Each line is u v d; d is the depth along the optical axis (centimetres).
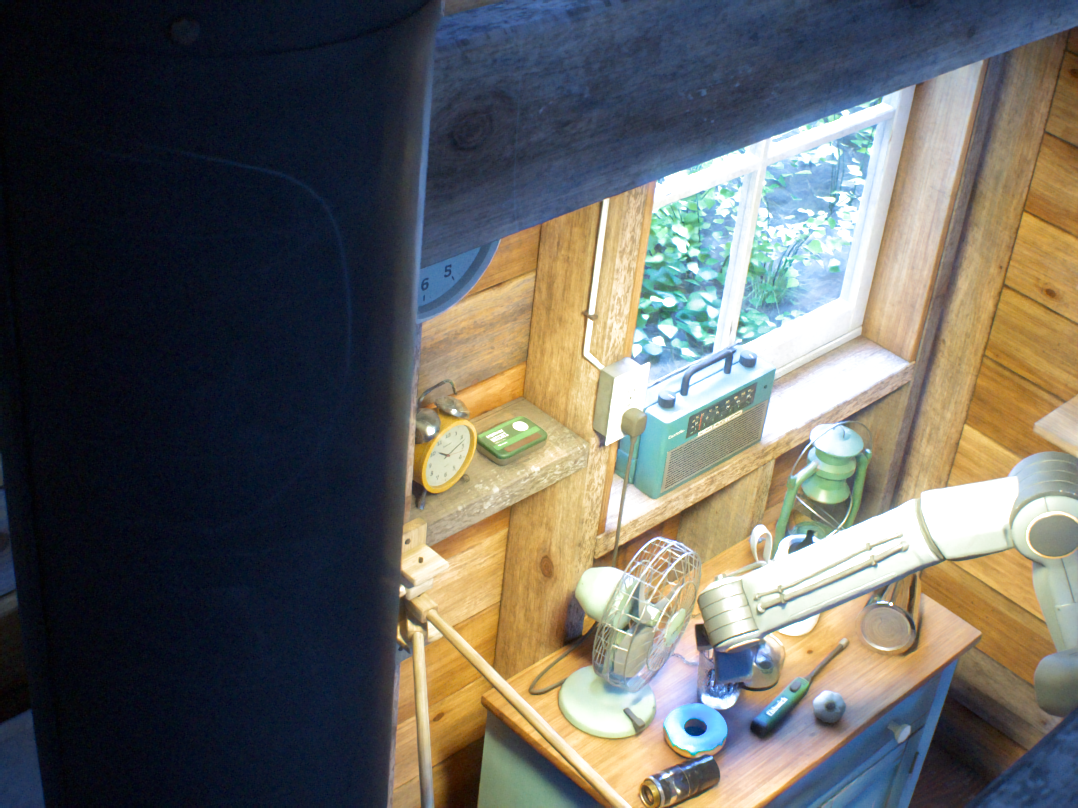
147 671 59.7
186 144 48.0
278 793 64.4
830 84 135.9
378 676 66.2
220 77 46.9
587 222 230.2
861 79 138.9
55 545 58.1
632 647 244.1
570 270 236.2
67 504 56.5
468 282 203.1
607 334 235.3
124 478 54.9
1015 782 56.9
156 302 50.9
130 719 61.3
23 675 207.4
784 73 130.5
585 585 244.7
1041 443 327.1
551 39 109.7
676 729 249.4
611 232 227.4
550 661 263.7
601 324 235.2
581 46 112.2
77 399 53.6
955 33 146.3
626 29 114.6
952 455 344.8
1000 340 326.4
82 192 49.2
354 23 48.2
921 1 139.8
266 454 55.0
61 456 55.4
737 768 248.4
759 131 131.9
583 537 256.3
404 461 62.6
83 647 60.2
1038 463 193.1
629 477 271.1
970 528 193.0
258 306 51.7
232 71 46.9
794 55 130.3
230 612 58.3
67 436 54.8
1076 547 190.1
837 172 584.3
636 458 268.8
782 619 205.6
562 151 116.1
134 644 59.0
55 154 48.8
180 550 56.4
